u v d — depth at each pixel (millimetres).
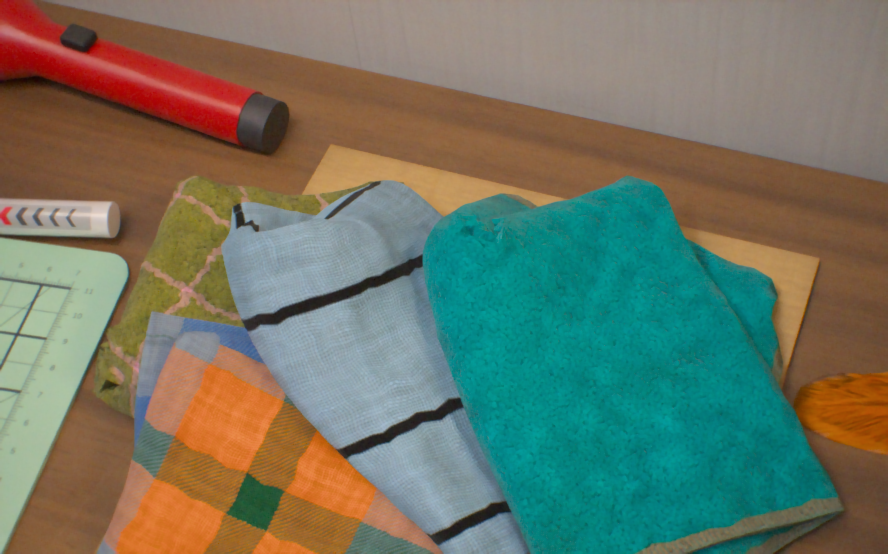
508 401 477
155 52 669
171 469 496
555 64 618
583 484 470
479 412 479
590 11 586
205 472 496
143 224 604
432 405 494
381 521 486
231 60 661
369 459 482
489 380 479
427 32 632
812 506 480
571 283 501
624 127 614
